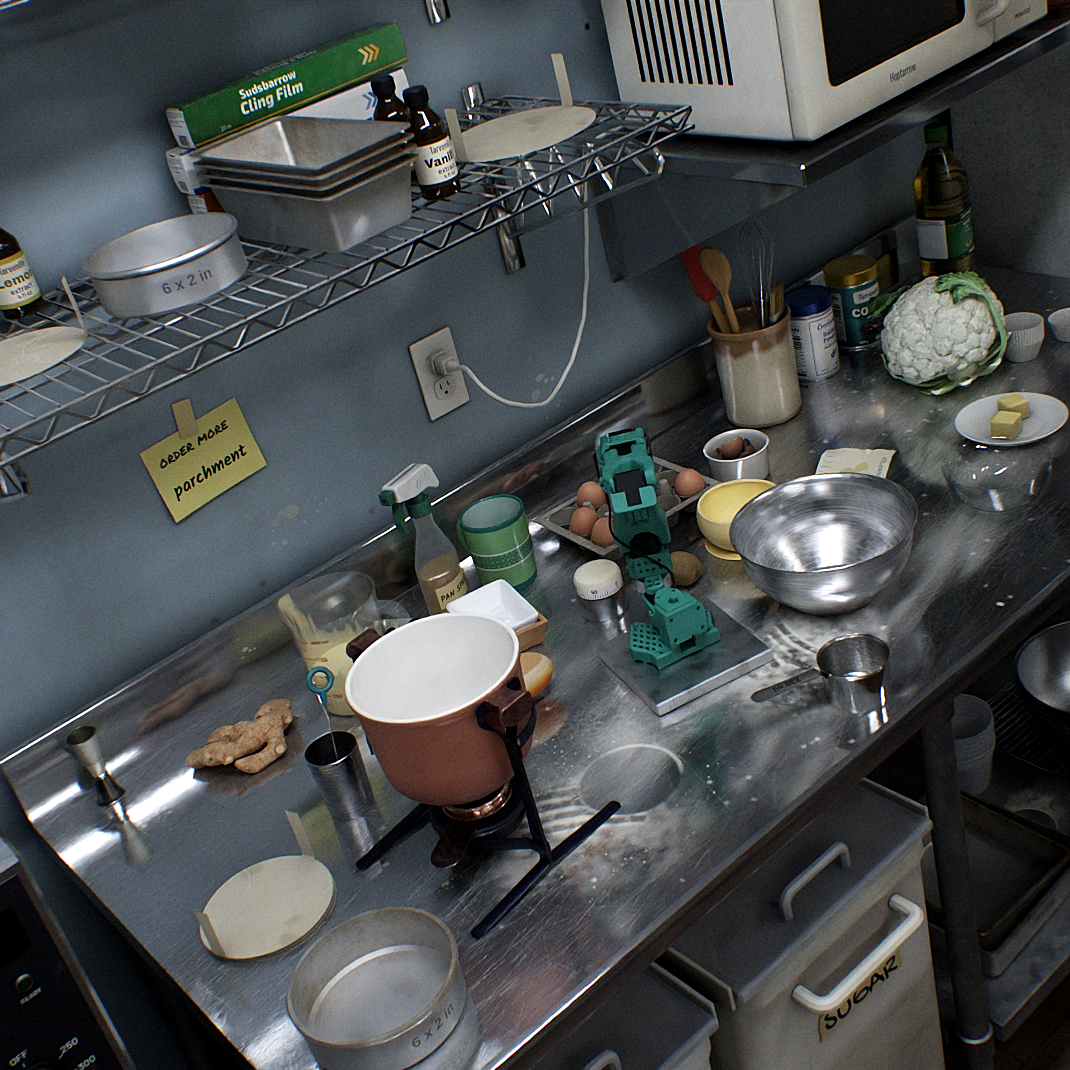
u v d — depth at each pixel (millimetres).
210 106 1626
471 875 1502
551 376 2148
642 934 1380
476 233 1550
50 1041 1122
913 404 2153
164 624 1843
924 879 2235
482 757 1402
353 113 1742
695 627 1688
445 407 2030
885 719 1562
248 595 1911
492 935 1422
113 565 1778
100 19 1604
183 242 1581
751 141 1885
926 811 1705
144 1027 1982
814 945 1607
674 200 2002
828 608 1701
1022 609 1674
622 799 1548
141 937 1539
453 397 2035
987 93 2448
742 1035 1605
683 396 2272
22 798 1732
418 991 1380
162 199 1700
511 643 1463
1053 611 1705
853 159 1806
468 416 2068
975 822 2299
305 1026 1362
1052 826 2277
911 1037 1811
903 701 1580
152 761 1813
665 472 2085
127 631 1813
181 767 1787
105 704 1771
